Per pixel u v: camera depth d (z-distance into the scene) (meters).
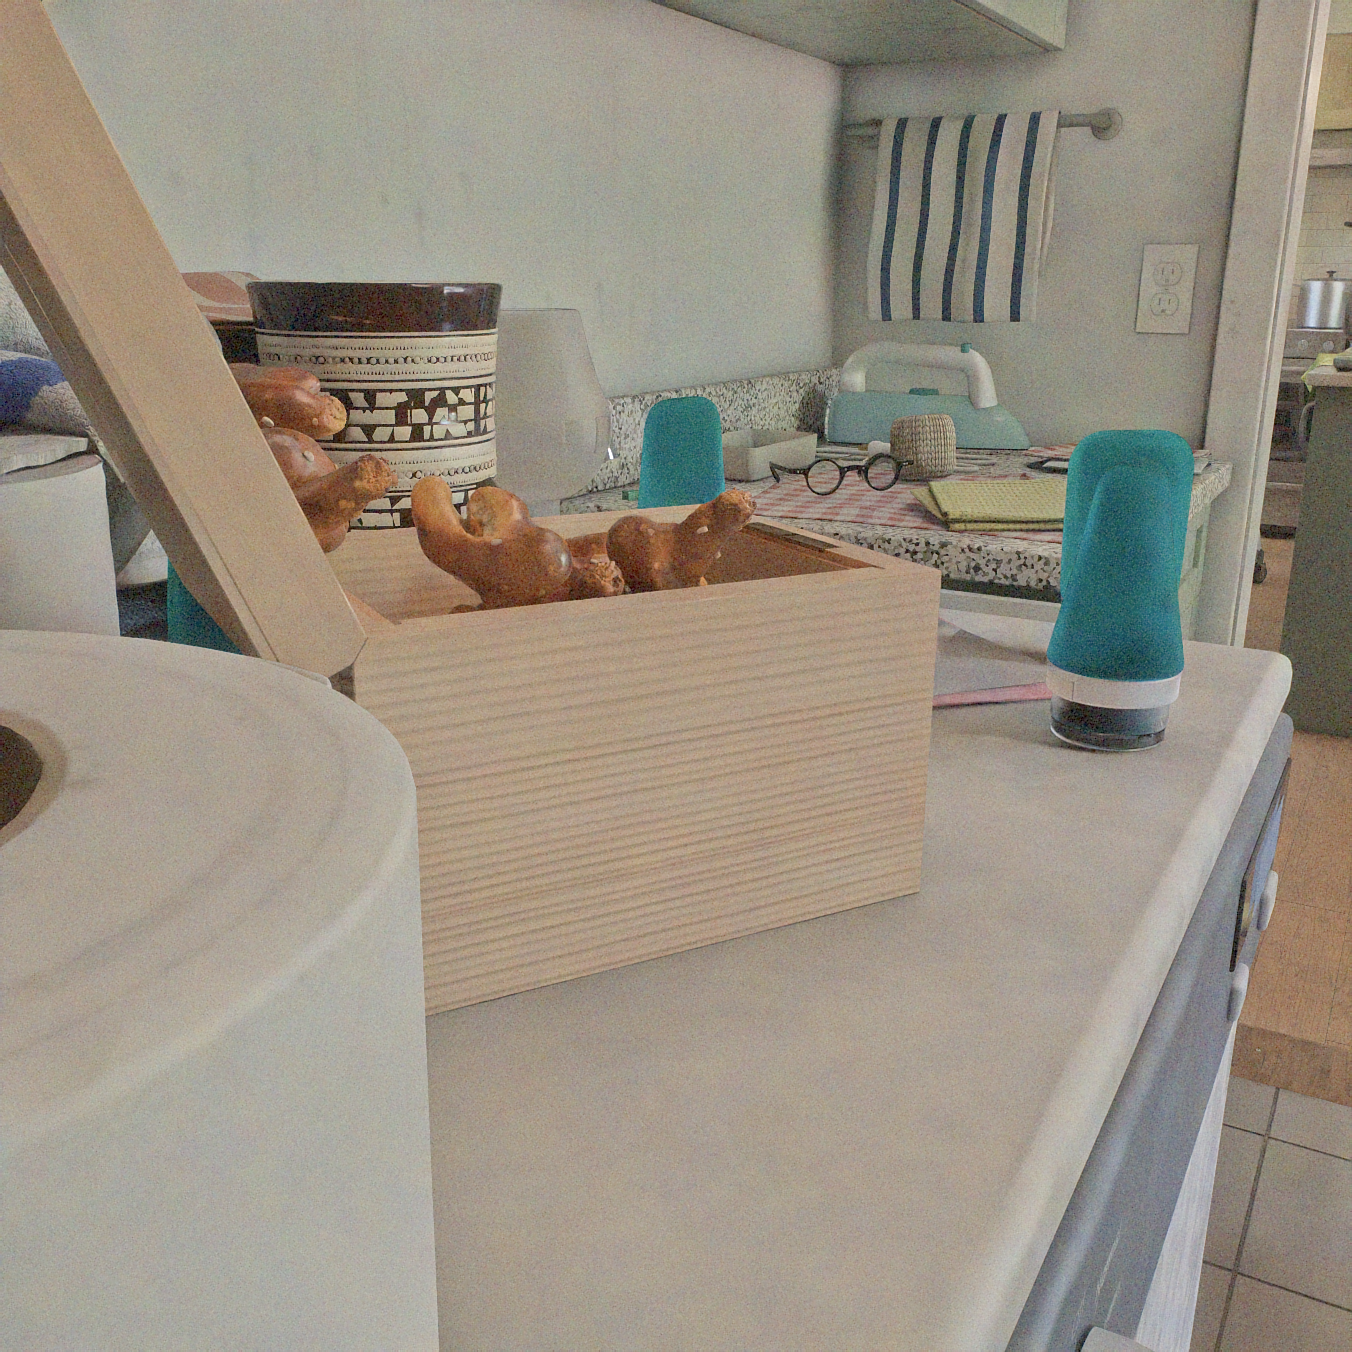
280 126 1.063
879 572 0.332
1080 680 0.461
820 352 2.033
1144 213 1.806
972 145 1.821
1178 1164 0.417
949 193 1.854
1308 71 1.675
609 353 1.525
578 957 0.312
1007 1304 0.225
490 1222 0.233
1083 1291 0.272
